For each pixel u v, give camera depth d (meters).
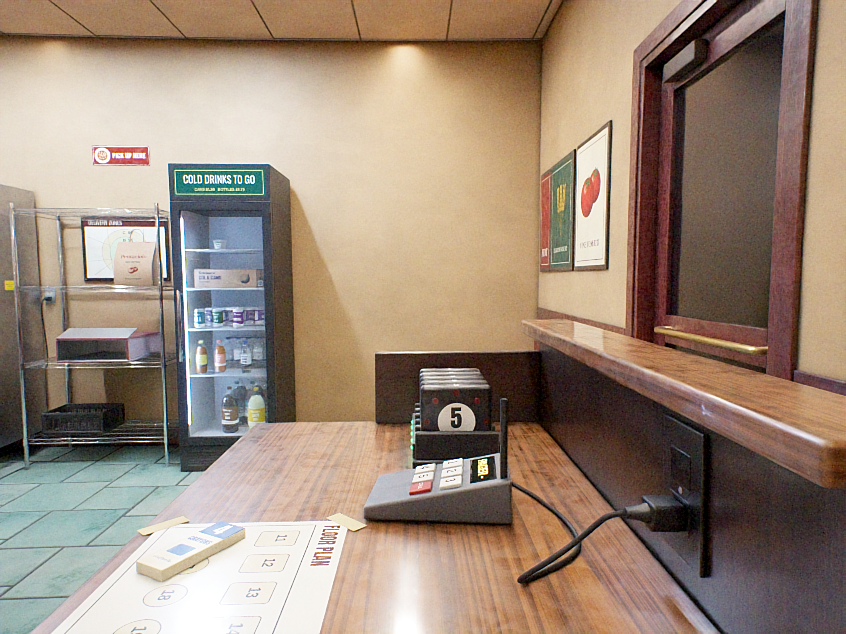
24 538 2.850
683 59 2.049
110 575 0.528
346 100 4.205
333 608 0.470
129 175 4.226
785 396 0.387
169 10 3.717
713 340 1.807
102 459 4.051
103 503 3.264
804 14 1.386
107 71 4.168
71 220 4.246
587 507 0.670
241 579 0.515
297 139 4.221
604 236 2.791
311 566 0.536
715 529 0.447
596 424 0.730
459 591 0.493
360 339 4.343
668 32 2.098
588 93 3.088
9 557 2.663
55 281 4.279
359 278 4.307
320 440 0.948
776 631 0.376
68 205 4.237
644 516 0.486
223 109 4.198
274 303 3.710
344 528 0.615
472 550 0.566
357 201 4.262
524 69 4.205
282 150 4.226
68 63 4.160
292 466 0.819
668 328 2.239
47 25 3.966
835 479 0.286
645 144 2.355
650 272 2.396
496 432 0.797
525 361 1.048
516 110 4.227
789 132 1.432
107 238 4.246
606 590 0.495
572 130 3.395
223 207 3.624
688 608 0.470
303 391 4.369
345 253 4.291
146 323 4.312
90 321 4.305
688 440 0.476
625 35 2.559
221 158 4.225
